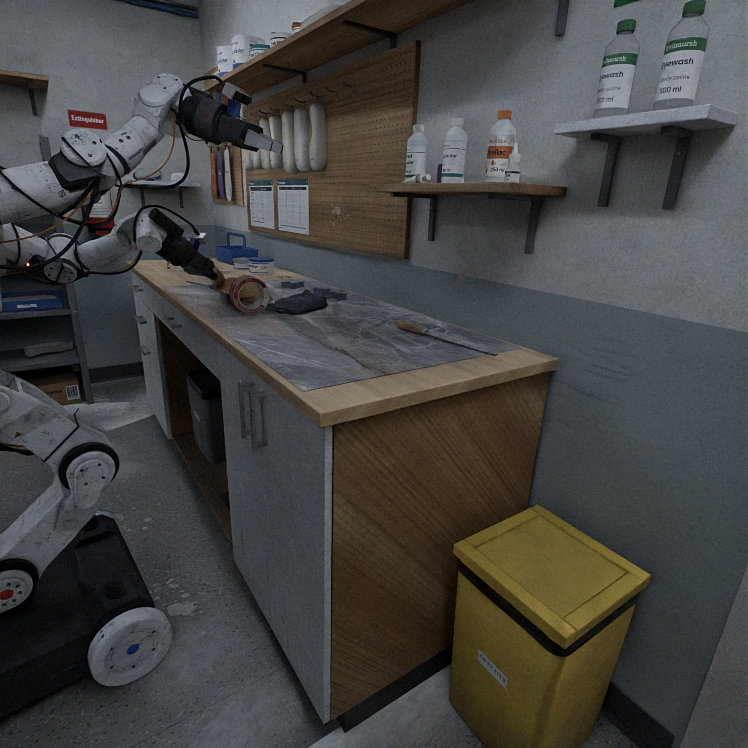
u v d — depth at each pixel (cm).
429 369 106.6
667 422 101.3
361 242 184.0
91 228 287.9
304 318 147.0
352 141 178.3
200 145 322.1
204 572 167.1
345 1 171.7
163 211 321.4
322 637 103.9
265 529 126.4
